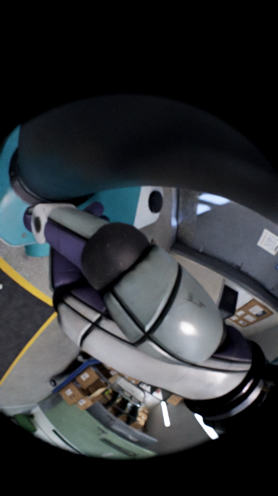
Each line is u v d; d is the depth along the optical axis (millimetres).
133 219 320
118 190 223
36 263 324
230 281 987
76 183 60
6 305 249
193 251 1297
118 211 262
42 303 400
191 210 951
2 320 236
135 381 1531
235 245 795
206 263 1142
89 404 518
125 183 59
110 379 738
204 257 1197
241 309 1006
